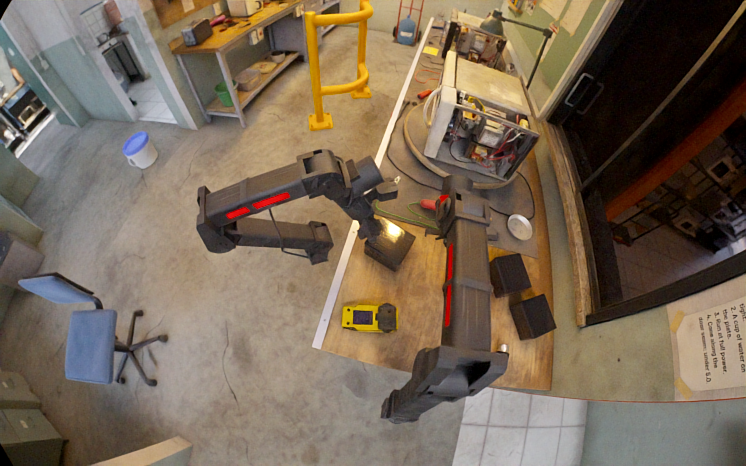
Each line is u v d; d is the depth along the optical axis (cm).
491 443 118.7
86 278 129.4
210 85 209.3
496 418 126.7
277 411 118.4
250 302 146.9
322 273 162.3
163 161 193.3
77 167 179.1
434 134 79.0
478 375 28.9
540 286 76.0
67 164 179.5
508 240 82.8
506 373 61.8
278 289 153.5
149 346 120.4
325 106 246.2
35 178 156.5
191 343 127.9
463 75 80.0
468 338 25.6
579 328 58.1
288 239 54.4
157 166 189.8
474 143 83.4
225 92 194.1
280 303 149.5
